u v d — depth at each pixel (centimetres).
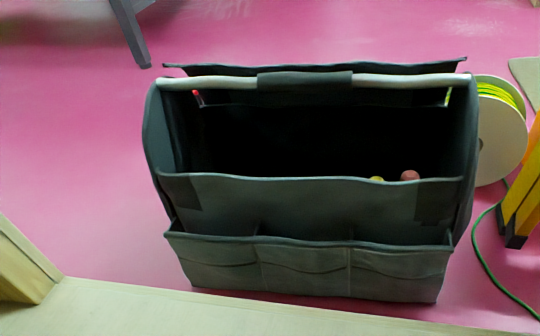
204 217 60.9
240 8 190.8
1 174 100.9
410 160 72.4
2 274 53.3
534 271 67.4
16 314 58.6
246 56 146.1
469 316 62.2
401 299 62.7
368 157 72.9
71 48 166.2
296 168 76.8
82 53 161.0
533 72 118.6
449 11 165.8
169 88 55.0
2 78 146.8
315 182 52.9
